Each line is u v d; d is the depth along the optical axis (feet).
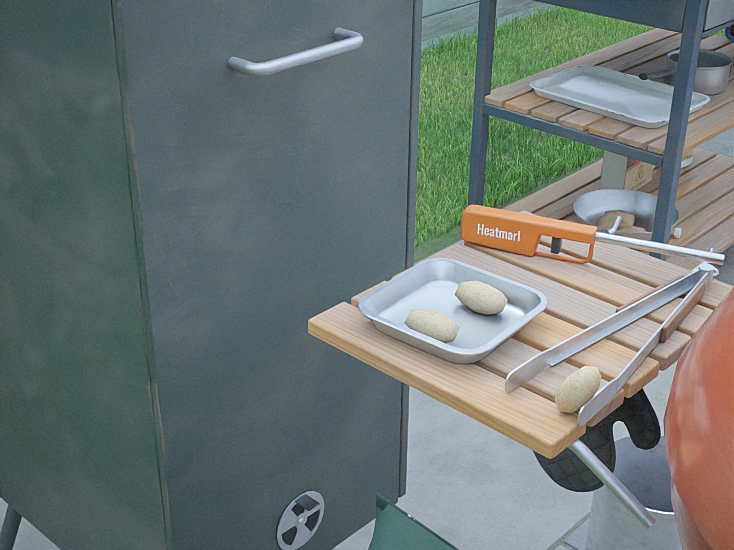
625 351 3.380
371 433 5.215
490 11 7.979
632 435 4.382
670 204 7.489
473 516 6.515
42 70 3.825
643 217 8.797
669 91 8.316
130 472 4.449
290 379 4.617
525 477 6.843
